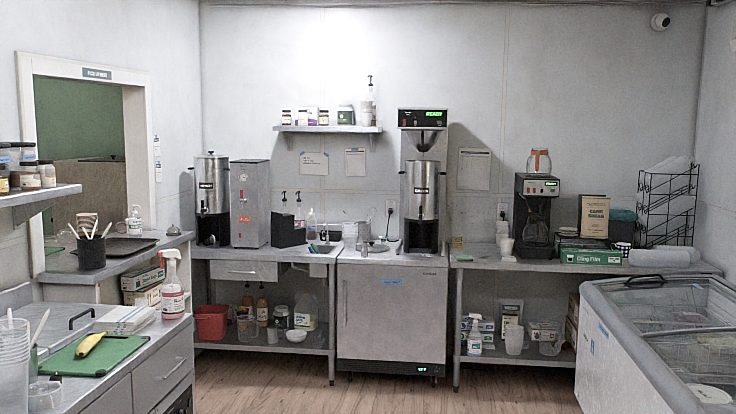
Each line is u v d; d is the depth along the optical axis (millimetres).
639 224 3976
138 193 3601
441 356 3782
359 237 4191
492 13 4048
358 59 4191
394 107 4210
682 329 2687
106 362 1936
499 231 4001
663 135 4034
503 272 4287
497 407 3665
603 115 4059
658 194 3794
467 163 4202
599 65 4017
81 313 2239
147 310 2346
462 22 4078
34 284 2618
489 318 4111
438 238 3942
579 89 4053
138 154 3567
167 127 3835
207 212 3984
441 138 3991
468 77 4124
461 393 3847
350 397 3775
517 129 4136
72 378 1846
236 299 4546
